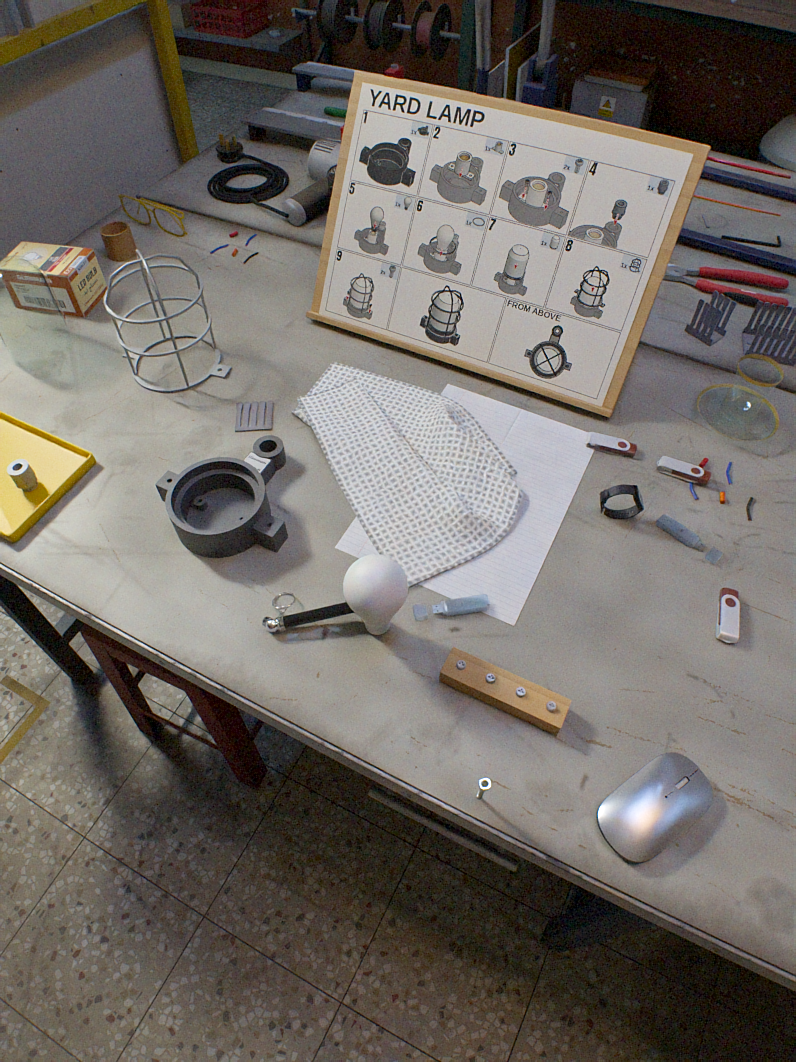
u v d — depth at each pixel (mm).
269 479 784
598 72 2530
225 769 1388
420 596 694
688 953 1182
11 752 1403
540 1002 1141
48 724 1442
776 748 597
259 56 3441
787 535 739
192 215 1147
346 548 728
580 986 1155
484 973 1169
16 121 1123
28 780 1369
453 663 628
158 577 707
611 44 2680
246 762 1271
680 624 673
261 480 729
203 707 1088
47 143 1194
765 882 530
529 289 828
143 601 690
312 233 1108
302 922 1219
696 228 1126
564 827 559
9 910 1221
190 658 652
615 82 2532
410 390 872
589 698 627
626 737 605
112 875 1263
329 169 1048
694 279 1014
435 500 750
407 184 844
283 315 974
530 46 2544
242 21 3103
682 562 718
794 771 584
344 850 1295
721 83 2597
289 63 3397
